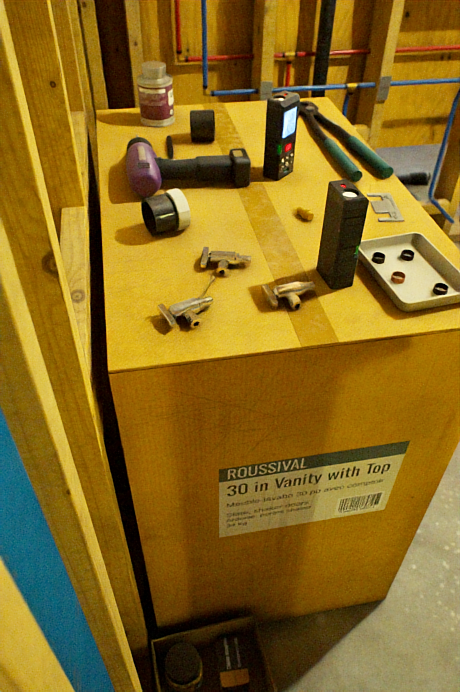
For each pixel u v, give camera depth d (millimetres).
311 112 1204
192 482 842
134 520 1407
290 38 1881
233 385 714
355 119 2116
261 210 925
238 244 852
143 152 950
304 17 1846
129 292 763
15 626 244
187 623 1192
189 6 1762
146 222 874
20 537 330
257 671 1196
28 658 259
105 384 1191
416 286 777
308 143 1119
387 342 714
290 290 743
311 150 1096
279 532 998
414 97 2102
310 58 1937
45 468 411
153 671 1195
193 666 1105
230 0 1772
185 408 726
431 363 759
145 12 1751
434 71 2049
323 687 1180
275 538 1010
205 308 741
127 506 1435
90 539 511
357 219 705
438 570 1367
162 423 738
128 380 673
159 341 693
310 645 1239
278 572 1108
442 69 2050
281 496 916
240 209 928
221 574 1067
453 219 2344
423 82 1943
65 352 579
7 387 350
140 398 698
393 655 1227
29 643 263
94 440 681
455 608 1302
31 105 793
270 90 1843
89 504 769
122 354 675
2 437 317
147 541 933
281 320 725
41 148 836
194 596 1110
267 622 1273
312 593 1210
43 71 767
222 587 1106
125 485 1449
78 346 591
